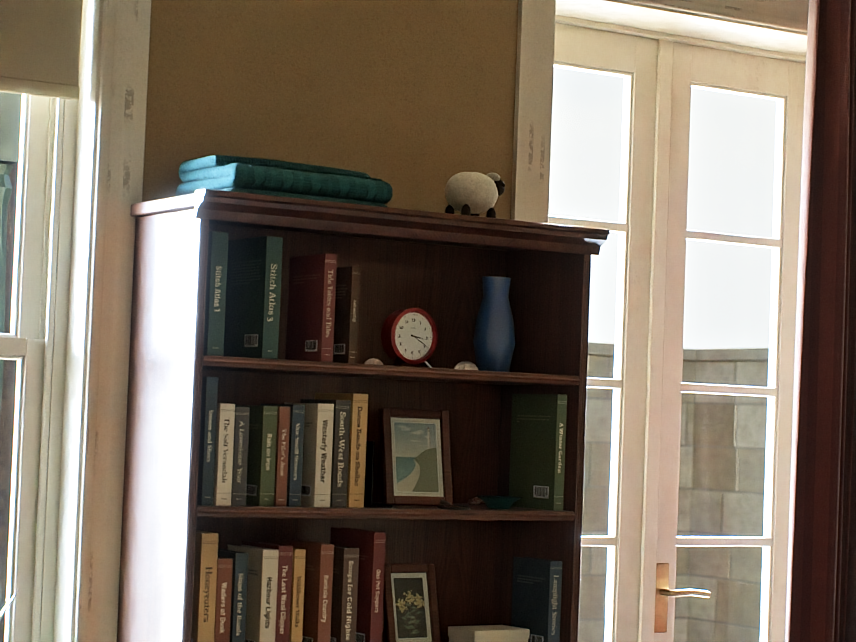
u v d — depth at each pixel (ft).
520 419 14.686
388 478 14.132
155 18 13.866
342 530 13.922
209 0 14.076
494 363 14.344
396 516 13.543
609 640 16.734
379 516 13.477
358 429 13.521
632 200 16.890
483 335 14.353
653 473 16.885
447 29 15.064
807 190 16.296
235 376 14.018
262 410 13.190
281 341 14.205
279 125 14.335
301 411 13.309
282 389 14.201
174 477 12.946
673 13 16.178
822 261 16.329
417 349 14.024
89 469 13.506
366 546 13.643
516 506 14.665
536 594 14.380
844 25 16.394
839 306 16.270
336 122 14.569
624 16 16.371
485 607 15.021
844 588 16.290
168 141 13.897
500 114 15.289
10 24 13.496
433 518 13.690
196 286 12.837
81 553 13.473
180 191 13.644
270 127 14.298
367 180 13.633
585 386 14.339
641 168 16.944
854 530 16.419
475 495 14.997
